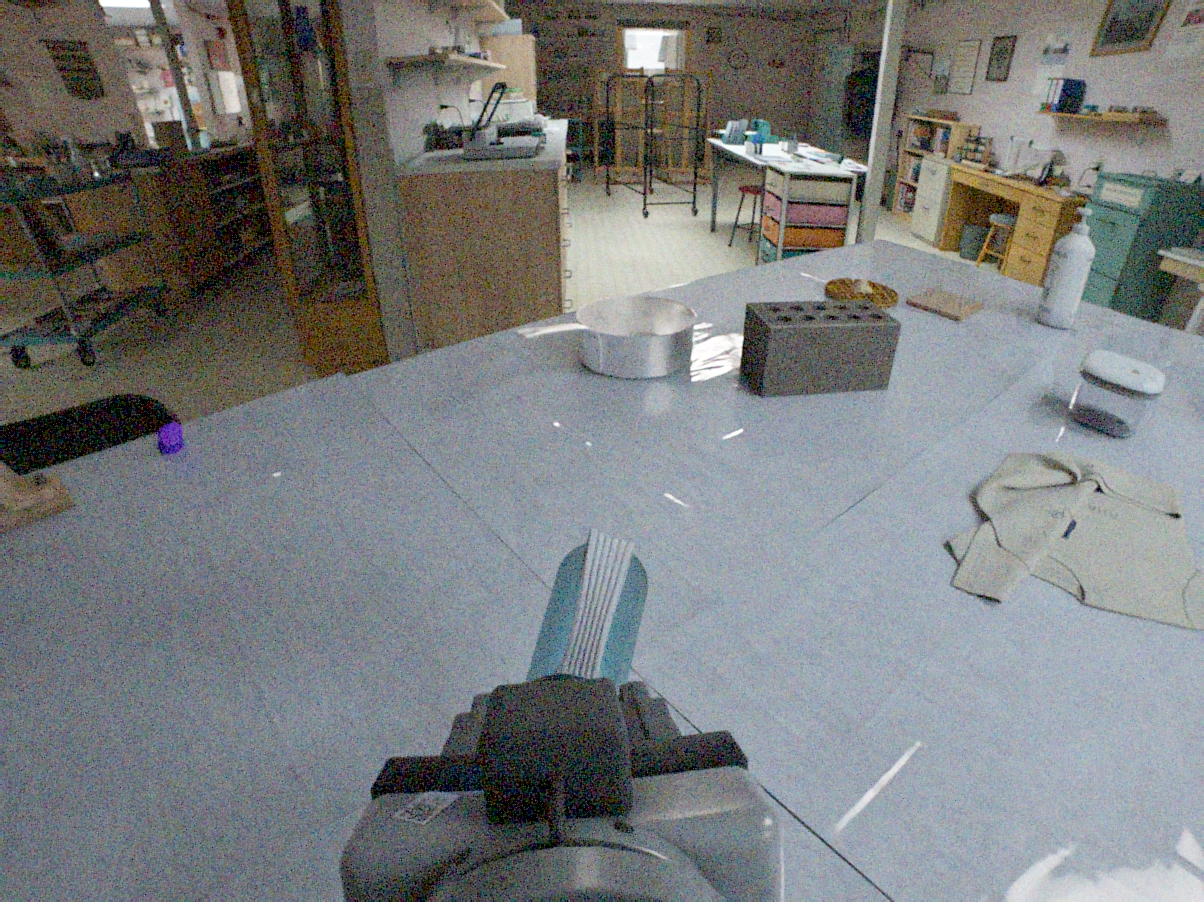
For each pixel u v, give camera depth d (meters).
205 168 4.507
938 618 0.581
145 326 3.373
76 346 3.126
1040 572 0.627
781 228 3.229
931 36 5.440
